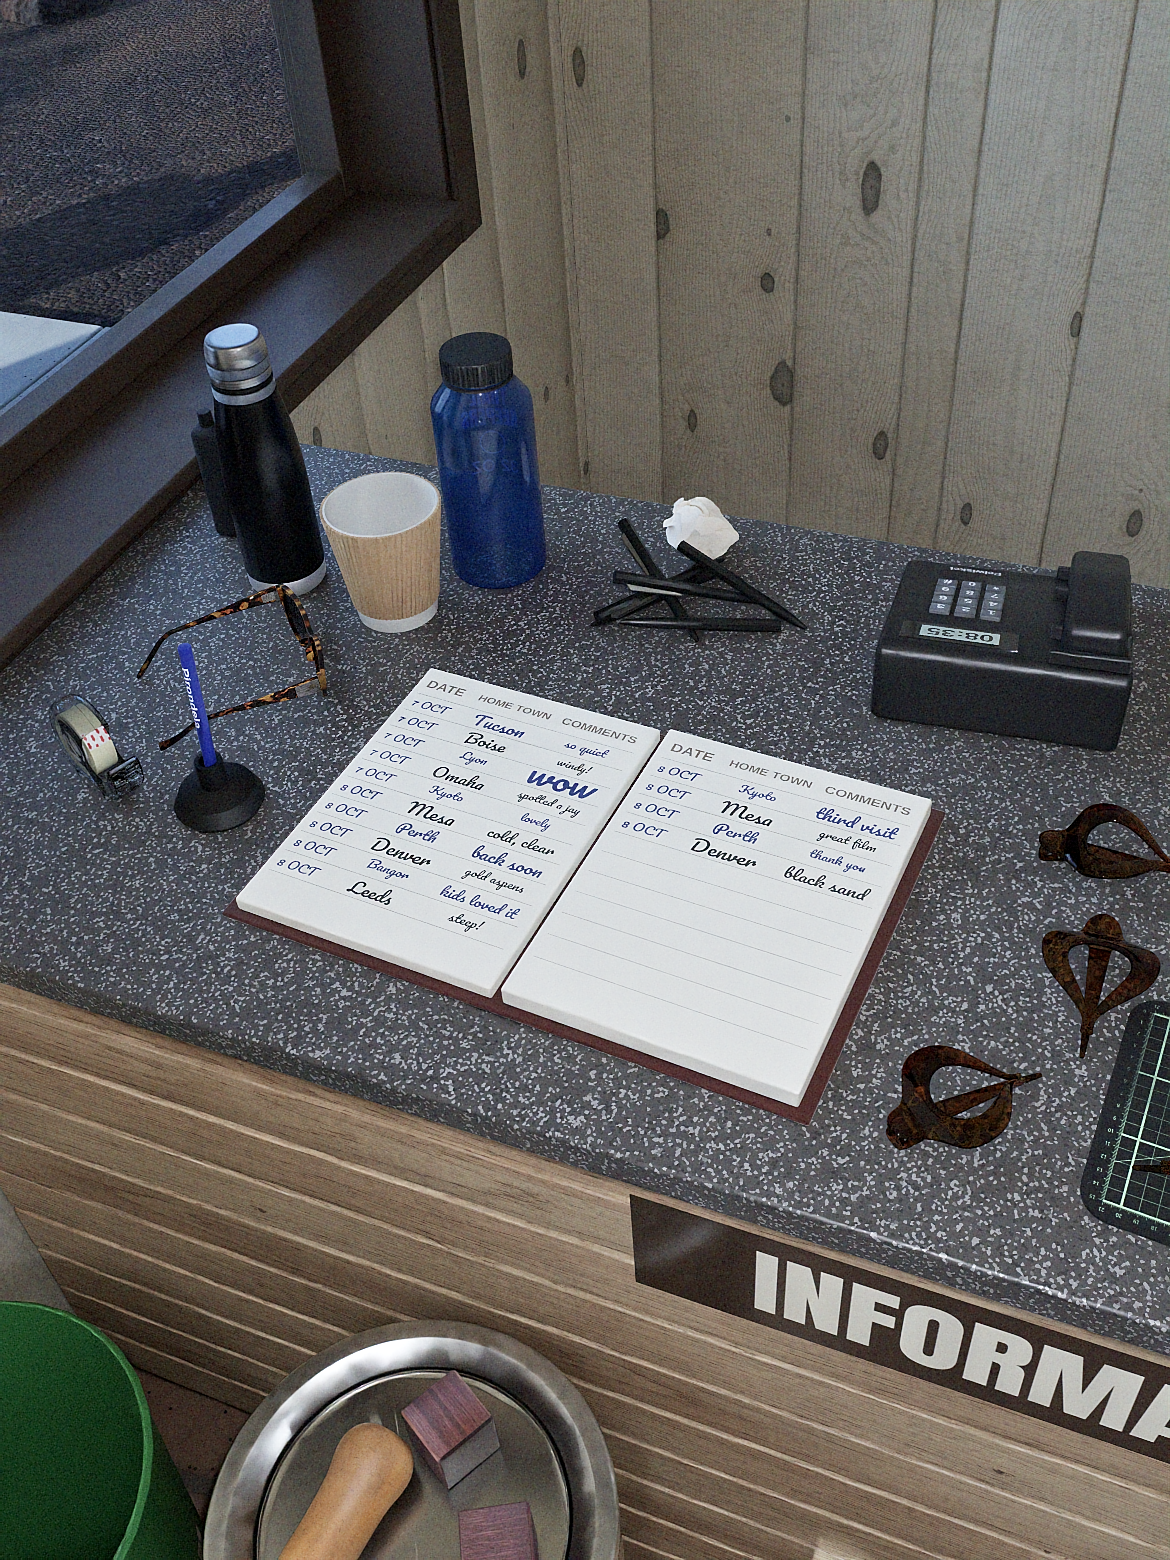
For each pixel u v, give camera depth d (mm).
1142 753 1170
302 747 1238
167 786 1214
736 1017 987
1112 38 1902
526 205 2185
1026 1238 883
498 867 1104
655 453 2580
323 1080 1021
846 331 2299
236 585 1410
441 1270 1234
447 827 1137
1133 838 1106
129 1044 1178
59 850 1169
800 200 2197
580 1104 970
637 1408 1267
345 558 1285
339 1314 1382
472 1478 1129
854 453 2433
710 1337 1138
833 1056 979
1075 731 1167
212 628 1364
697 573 1349
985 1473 1107
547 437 2448
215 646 1344
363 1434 1102
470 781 1172
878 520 2499
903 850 1085
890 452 2407
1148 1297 852
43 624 1387
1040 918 1057
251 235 1810
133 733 1265
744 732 1217
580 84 2202
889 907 1068
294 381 1663
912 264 2196
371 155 1953
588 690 1267
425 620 1346
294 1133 1171
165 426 1573
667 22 2097
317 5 1811
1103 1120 934
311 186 1907
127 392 1631
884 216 2161
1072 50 1928
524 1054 1001
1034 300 2158
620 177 2274
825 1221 900
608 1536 1078
